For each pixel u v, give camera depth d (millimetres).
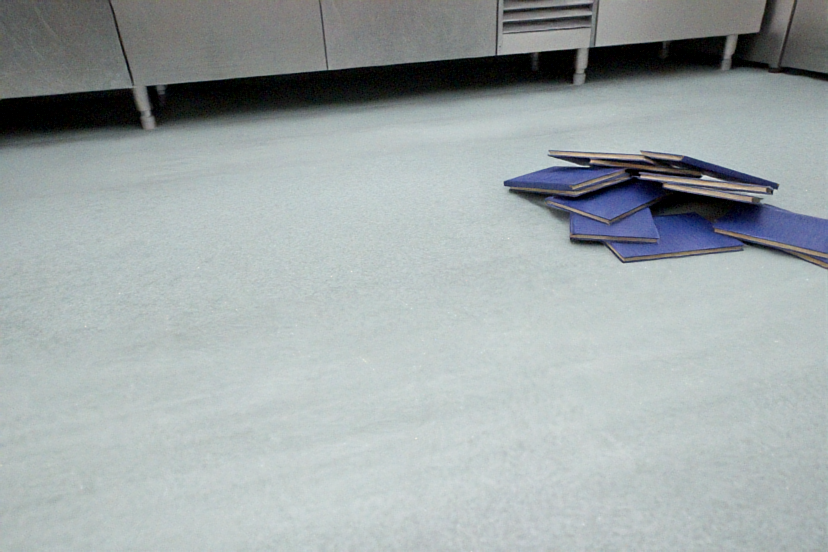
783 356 606
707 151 1251
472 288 764
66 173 1320
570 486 468
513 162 1243
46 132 1706
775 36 1987
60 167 1367
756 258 803
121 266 872
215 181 1219
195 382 612
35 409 584
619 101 1731
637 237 834
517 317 696
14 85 1487
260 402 578
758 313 681
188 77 1590
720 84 1889
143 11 1488
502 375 599
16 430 558
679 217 915
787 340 631
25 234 1003
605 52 2656
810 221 855
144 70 1553
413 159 1296
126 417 567
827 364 591
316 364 630
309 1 1584
